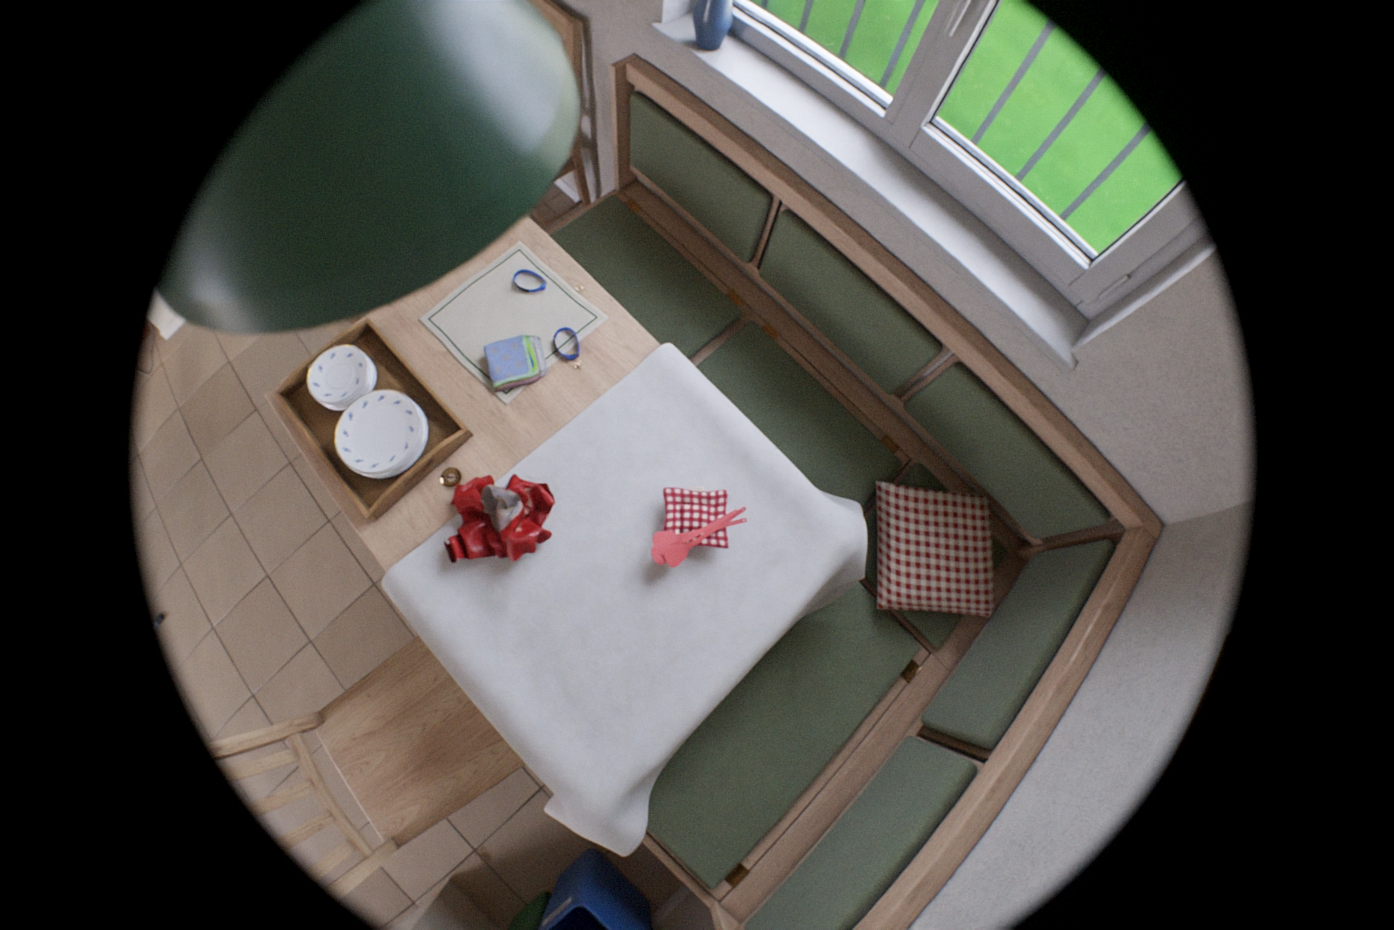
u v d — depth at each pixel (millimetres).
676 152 1384
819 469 1451
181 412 1738
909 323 1200
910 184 1075
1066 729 858
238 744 831
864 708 1266
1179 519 998
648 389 1155
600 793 884
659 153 1443
